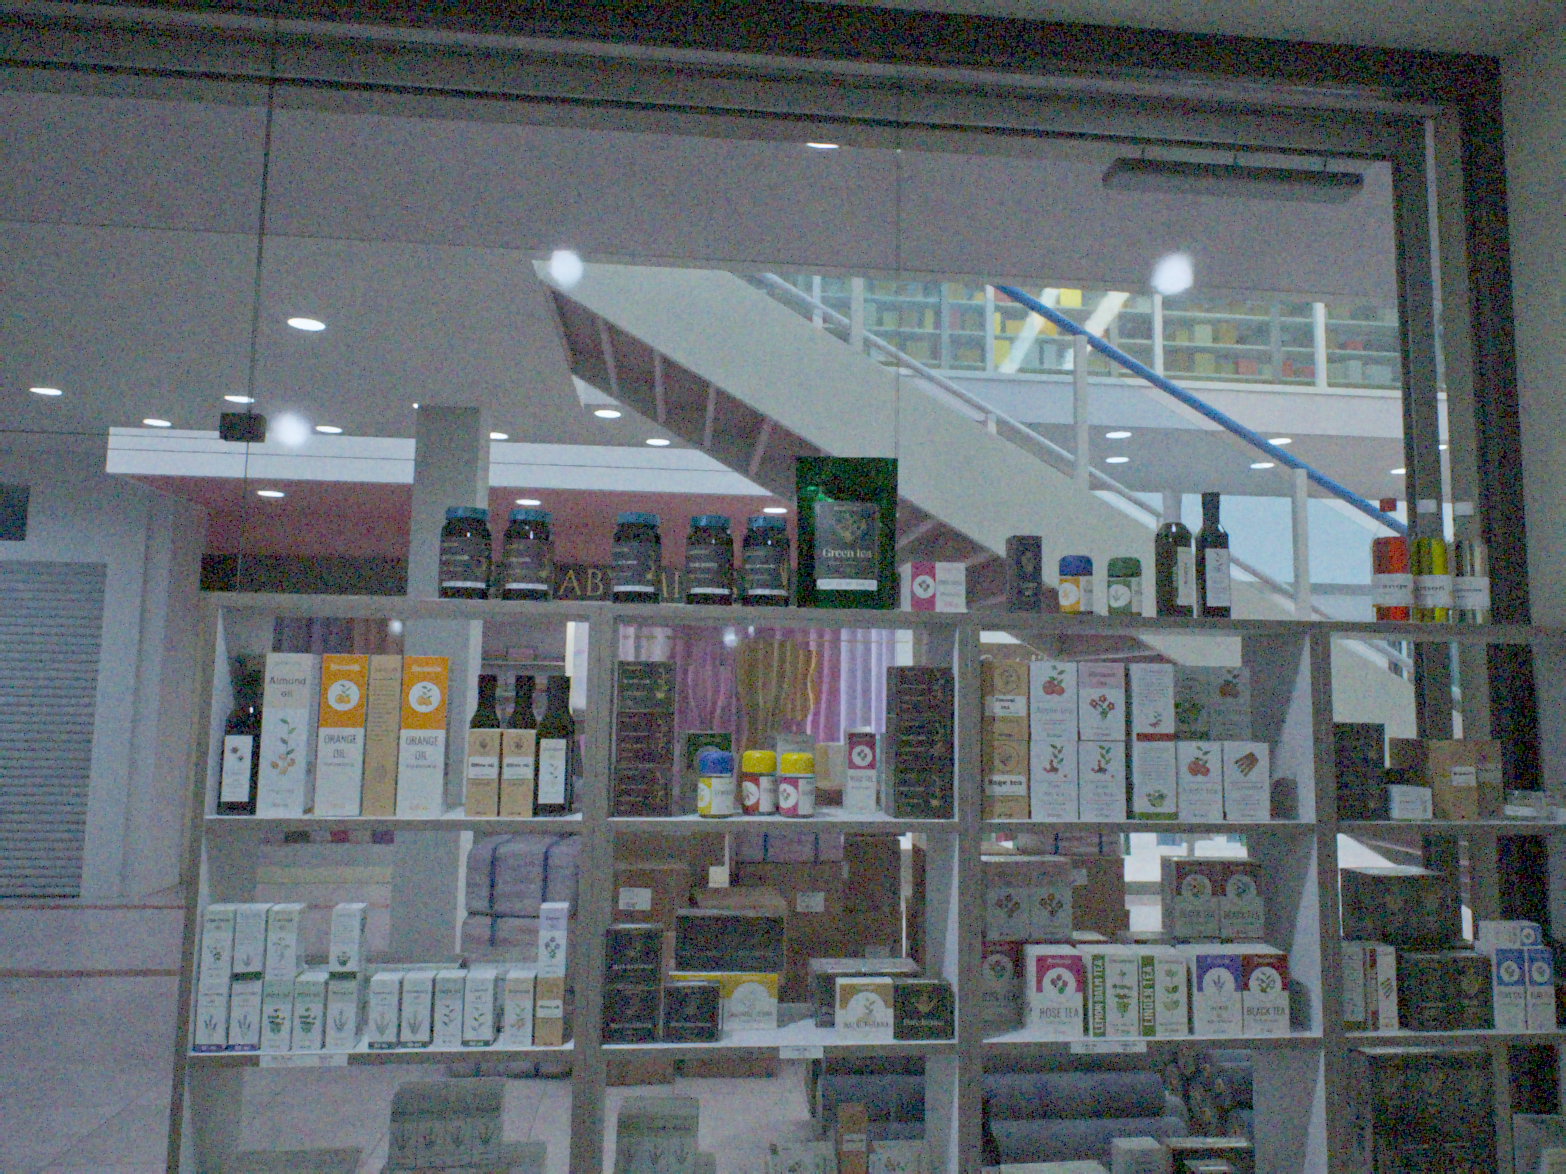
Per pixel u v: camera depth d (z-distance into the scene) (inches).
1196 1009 65.55
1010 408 308.73
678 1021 62.63
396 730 62.68
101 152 106.24
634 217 118.94
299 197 115.39
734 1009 65.29
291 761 62.15
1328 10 81.21
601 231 122.74
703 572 65.50
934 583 66.83
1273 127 93.33
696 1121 65.61
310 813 63.41
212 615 61.74
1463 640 75.83
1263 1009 66.01
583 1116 61.11
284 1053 59.82
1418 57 85.82
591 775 62.96
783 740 68.55
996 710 66.52
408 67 86.16
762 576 65.62
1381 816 68.49
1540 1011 67.81
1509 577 82.04
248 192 114.40
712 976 65.37
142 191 114.58
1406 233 93.41
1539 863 79.94
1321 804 67.24
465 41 85.61
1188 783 67.28
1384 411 320.37
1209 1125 168.72
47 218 121.70
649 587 65.10
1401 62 85.62
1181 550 68.90
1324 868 66.84
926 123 90.49
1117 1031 65.07
